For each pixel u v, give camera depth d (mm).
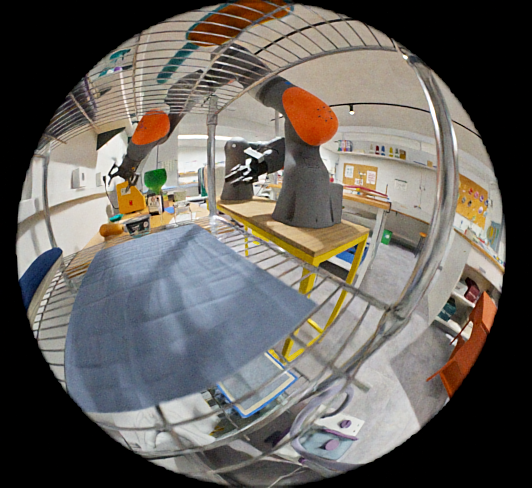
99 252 173
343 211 3277
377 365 558
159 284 128
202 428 109
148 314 92
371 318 945
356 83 870
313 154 449
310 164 413
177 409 133
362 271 1201
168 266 159
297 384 576
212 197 371
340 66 648
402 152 1711
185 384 51
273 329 94
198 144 5036
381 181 2439
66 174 149
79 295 77
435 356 329
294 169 433
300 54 617
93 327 57
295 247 366
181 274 147
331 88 1208
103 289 101
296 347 816
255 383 225
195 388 50
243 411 164
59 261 91
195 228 285
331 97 1470
